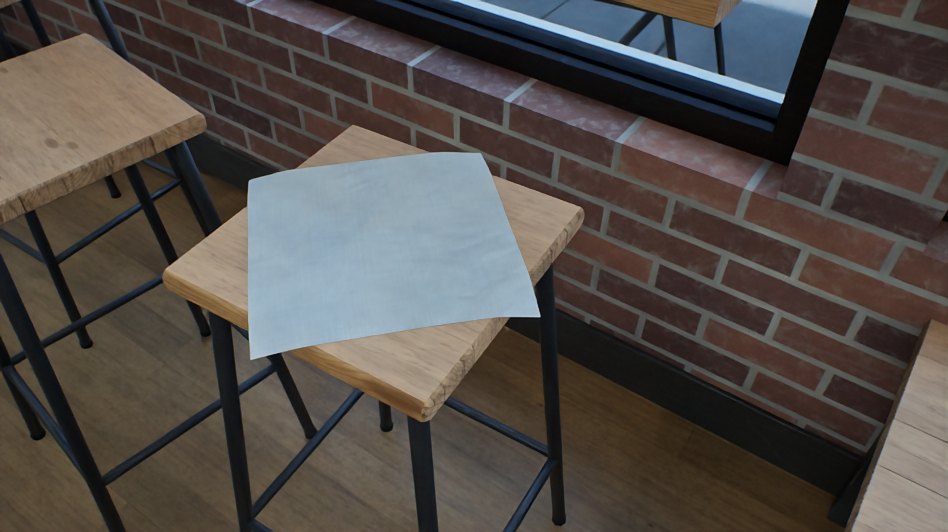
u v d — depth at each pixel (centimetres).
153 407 151.5
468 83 134.7
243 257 77.2
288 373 133.3
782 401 133.2
